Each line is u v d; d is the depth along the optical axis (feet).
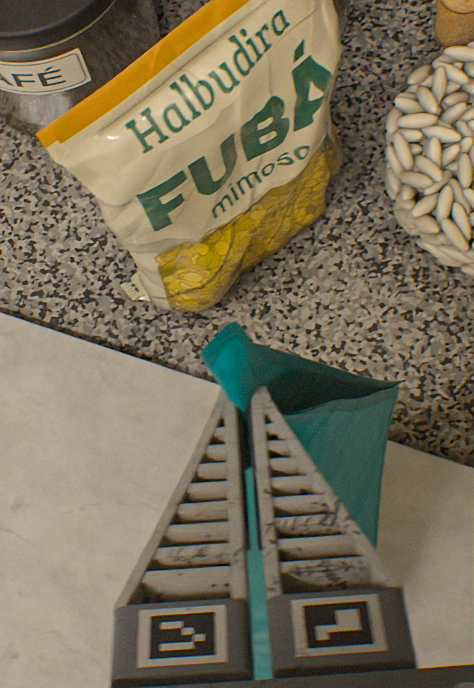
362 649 0.911
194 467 1.138
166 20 2.261
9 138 2.227
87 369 2.042
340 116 2.164
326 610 0.949
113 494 1.975
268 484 1.104
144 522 1.956
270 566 1.002
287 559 1.028
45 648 1.915
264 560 1.012
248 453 1.233
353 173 2.129
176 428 1.995
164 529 1.058
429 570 1.882
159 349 2.077
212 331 2.075
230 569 1.005
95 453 1.999
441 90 2.005
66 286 2.130
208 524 1.061
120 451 1.995
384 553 1.897
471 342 2.018
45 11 1.887
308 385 1.463
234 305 2.084
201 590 1.004
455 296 2.044
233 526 1.053
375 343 2.036
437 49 2.180
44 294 2.130
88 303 2.116
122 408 2.016
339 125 2.159
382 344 2.034
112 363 2.040
